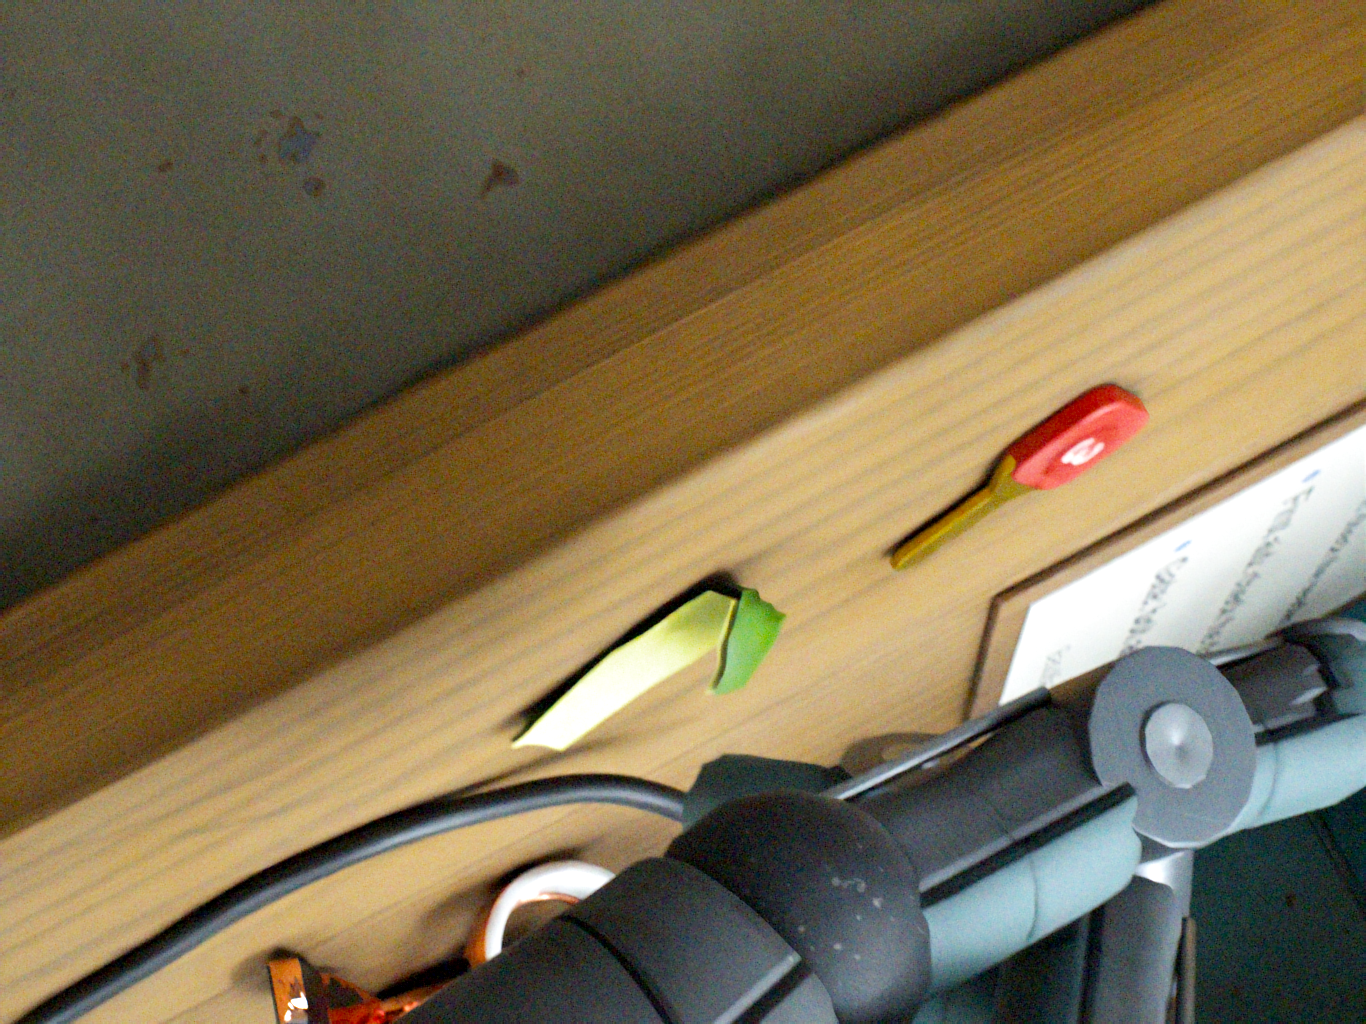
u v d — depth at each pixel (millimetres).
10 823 275
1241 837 651
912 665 427
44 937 314
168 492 304
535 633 297
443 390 286
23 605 286
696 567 306
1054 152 284
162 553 285
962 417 303
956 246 282
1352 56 283
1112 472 370
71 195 324
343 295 311
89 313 317
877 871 170
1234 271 305
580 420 282
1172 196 280
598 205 309
